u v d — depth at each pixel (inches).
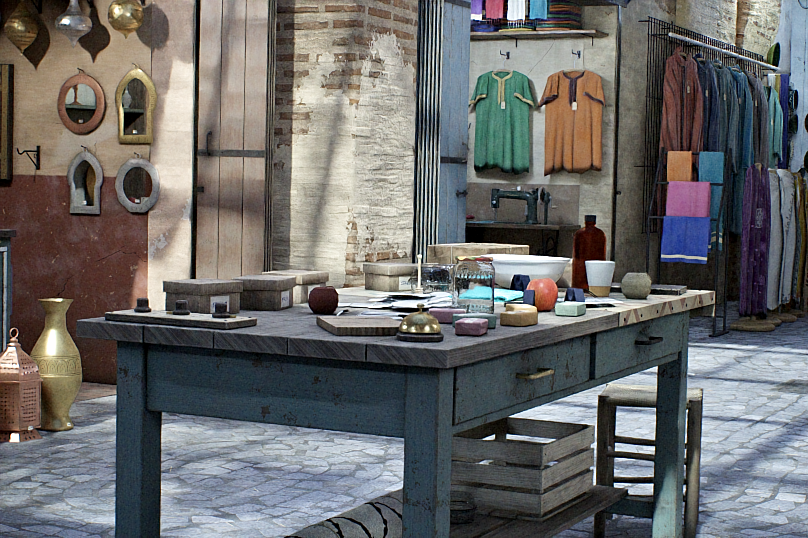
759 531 187.48
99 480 209.22
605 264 157.88
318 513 192.32
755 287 445.65
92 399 282.25
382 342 111.00
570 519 156.55
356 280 292.78
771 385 324.44
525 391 126.15
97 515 187.95
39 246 308.78
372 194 296.83
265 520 187.92
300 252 295.46
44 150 307.21
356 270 292.60
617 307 145.78
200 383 120.76
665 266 483.91
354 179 290.32
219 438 244.44
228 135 285.38
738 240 553.16
